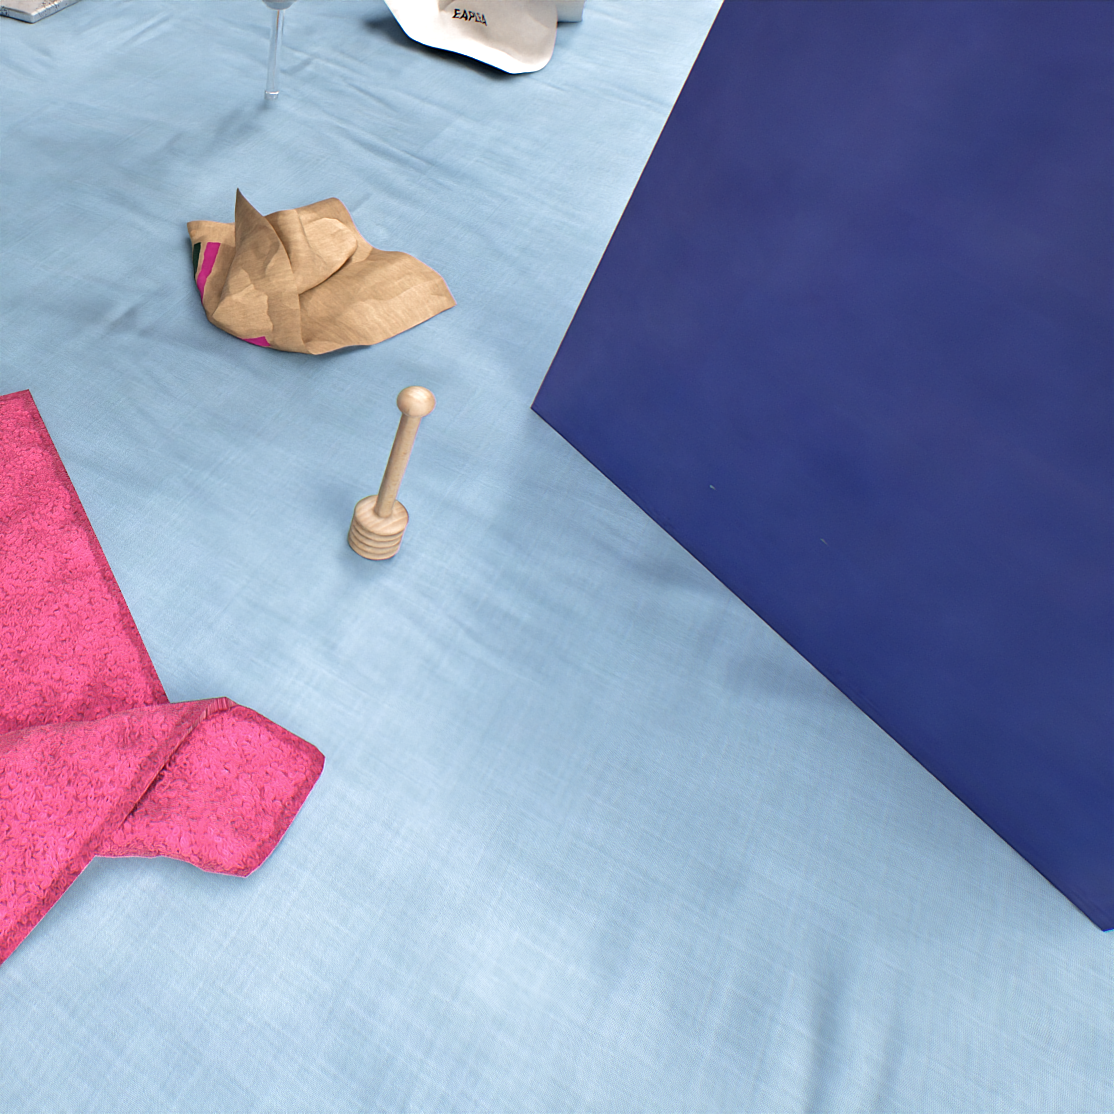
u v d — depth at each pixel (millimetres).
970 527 277
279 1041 268
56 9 825
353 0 832
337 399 461
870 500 304
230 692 348
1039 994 272
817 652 345
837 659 338
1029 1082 257
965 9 229
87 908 295
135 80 726
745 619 365
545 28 716
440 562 388
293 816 309
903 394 283
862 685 332
